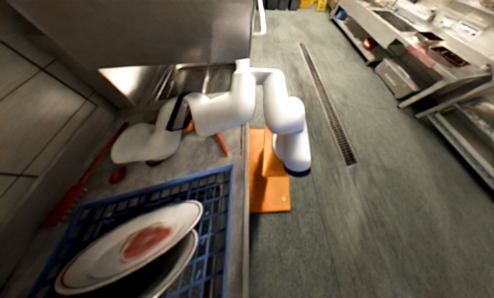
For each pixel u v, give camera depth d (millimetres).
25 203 390
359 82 1982
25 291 357
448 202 1157
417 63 2084
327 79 1927
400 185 1189
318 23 3072
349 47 2583
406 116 1697
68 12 338
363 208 1050
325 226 955
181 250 378
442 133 1608
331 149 1305
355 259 876
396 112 1716
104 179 515
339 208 1029
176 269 326
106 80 546
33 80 405
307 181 1111
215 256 437
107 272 303
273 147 668
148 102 721
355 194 1100
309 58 2204
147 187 467
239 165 605
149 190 463
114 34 401
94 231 430
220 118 335
